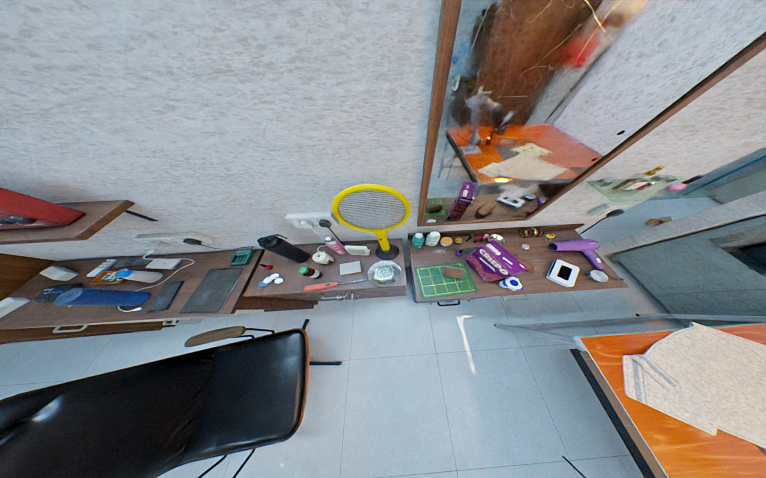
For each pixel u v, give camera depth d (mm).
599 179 544
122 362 1173
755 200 885
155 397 648
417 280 740
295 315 1341
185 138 341
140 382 637
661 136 407
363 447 920
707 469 442
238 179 449
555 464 874
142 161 382
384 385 1075
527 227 848
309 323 1304
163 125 316
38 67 237
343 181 480
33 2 190
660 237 1221
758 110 362
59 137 324
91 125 308
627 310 1321
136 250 829
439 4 209
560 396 1030
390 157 414
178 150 363
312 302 1304
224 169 417
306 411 1009
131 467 557
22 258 806
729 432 478
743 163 1869
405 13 213
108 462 529
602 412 985
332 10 208
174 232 687
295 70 256
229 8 202
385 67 260
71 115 292
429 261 800
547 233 891
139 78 254
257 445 660
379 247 789
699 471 440
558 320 1287
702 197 2108
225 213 589
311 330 1274
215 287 749
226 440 659
